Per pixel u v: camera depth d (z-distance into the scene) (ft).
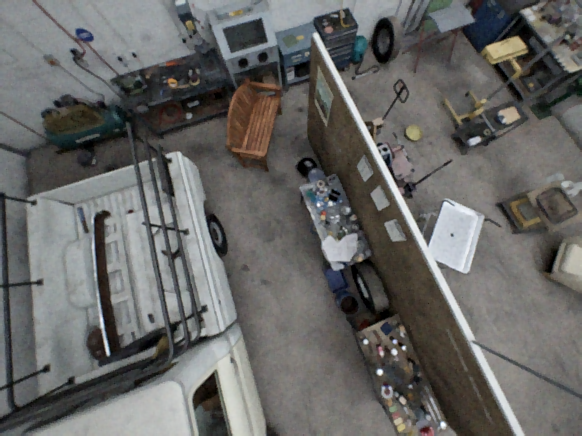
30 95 10.622
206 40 11.307
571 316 11.481
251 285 11.666
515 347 11.102
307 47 11.943
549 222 10.665
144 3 9.071
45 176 12.987
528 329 11.309
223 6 9.826
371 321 10.837
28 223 8.270
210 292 7.766
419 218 12.644
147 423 5.155
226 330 8.249
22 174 12.636
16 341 9.868
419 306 6.987
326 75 7.387
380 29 13.921
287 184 13.044
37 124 12.055
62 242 8.885
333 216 9.775
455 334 5.554
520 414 10.417
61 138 11.605
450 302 5.326
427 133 13.974
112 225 9.585
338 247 9.370
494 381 4.937
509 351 11.056
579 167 13.534
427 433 8.030
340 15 12.017
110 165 13.201
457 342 5.600
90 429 5.121
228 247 12.125
